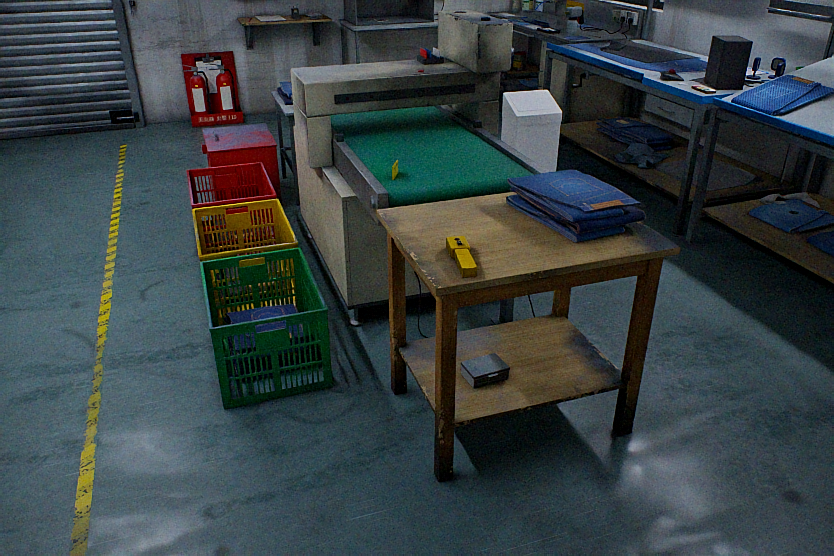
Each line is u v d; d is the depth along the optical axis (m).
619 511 2.157
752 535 2.073
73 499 2.208
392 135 3.175
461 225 2.261
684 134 5.061
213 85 6.141
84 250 3.837
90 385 2.739
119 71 5.814
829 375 2.786
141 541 2.059
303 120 3.072
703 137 4.880
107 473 2.310
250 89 6.302
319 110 2.997
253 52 6.169
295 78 3.101
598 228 2.141
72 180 4.841
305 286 3.002
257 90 6.326
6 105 5.639
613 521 2.122
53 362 2.881
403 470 2.318
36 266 3.664
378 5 6.263
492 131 3.315
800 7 3.912
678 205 3.927
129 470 2.322
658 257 2.102
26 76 5.609
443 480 2.270
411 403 2.634
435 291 1.890
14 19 5.414
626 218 2.176
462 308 3.264
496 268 1.988
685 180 3.839
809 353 2.924
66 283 3.495
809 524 2.110
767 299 3.332
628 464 2.341
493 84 3.209
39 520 2.132
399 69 3.167
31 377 2.788
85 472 2.313
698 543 2.047
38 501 2.201
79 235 4.015
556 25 5.638
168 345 2.992
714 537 2.067
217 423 2.534
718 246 3.860
